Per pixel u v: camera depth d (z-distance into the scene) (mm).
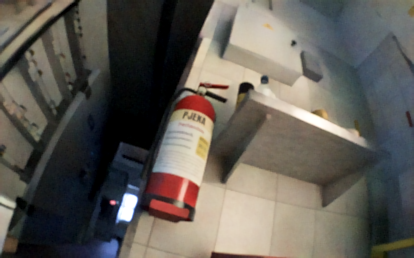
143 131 4443
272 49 1027
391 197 902
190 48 2835
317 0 1870
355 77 1457
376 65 1288
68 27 1373
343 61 1523
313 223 742
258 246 649
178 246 587
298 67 1018
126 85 3758
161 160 552
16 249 1037
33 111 1347
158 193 496
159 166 542
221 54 1063
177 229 613
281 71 1021
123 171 6657
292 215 738
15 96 1076
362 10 1514
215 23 1201
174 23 2533
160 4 2321
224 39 1139
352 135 552
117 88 3881
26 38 883
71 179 2252
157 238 583
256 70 1054
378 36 1286
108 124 3470
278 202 750
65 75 1602
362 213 832
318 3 1895
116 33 2787
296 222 727
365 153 574
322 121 535
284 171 778
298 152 648
